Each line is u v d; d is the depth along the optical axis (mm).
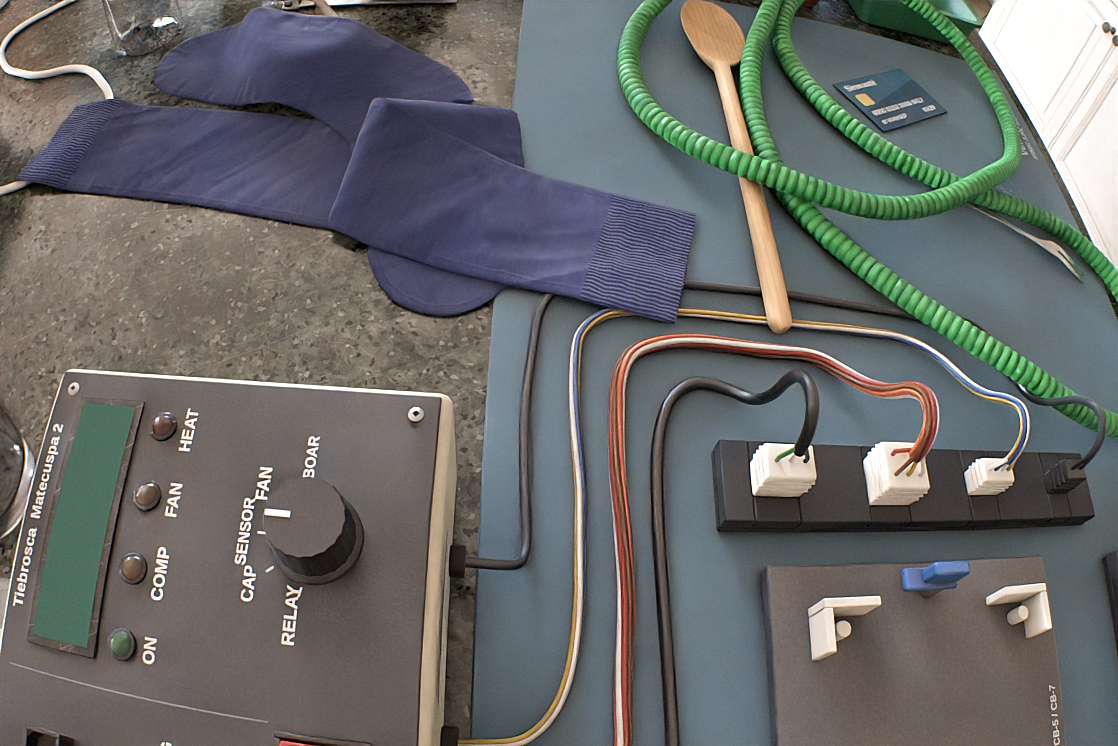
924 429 295
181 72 440
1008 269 437
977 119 521
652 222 406
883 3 547
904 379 380
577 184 416
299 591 220
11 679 185
